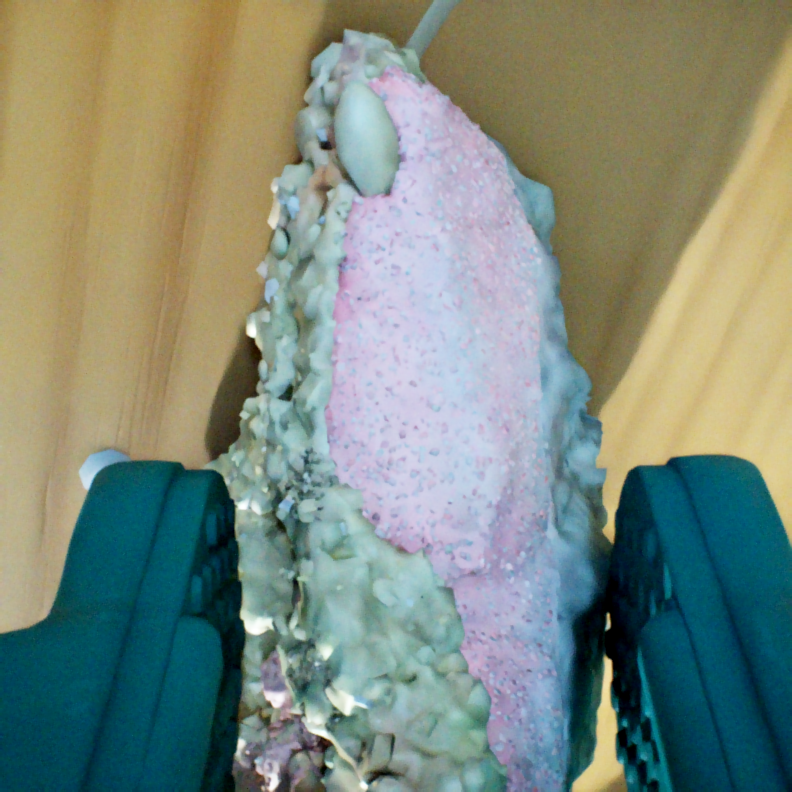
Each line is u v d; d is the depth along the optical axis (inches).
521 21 4.79
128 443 5.38
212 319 5.15
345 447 4.16
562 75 4.96
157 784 3.06
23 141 4.53
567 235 5.39
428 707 3.97
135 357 5.15
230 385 5.35
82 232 4.79
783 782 3.00
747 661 3.36
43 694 3.25
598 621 4.68
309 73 4.68
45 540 5.54
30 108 4.47
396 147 4.20
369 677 3.93
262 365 4.67
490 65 4.85
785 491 6.65
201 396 5.34
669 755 3.19
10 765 3.05
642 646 3.55
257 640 5.34
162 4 4.40
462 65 4.82
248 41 4.55
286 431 4.40
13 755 3.07
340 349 4.21
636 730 4.20
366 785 3.98
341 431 4.17
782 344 6.07
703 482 4.04
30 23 4.31
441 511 4.17
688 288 5.72
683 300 5.75
